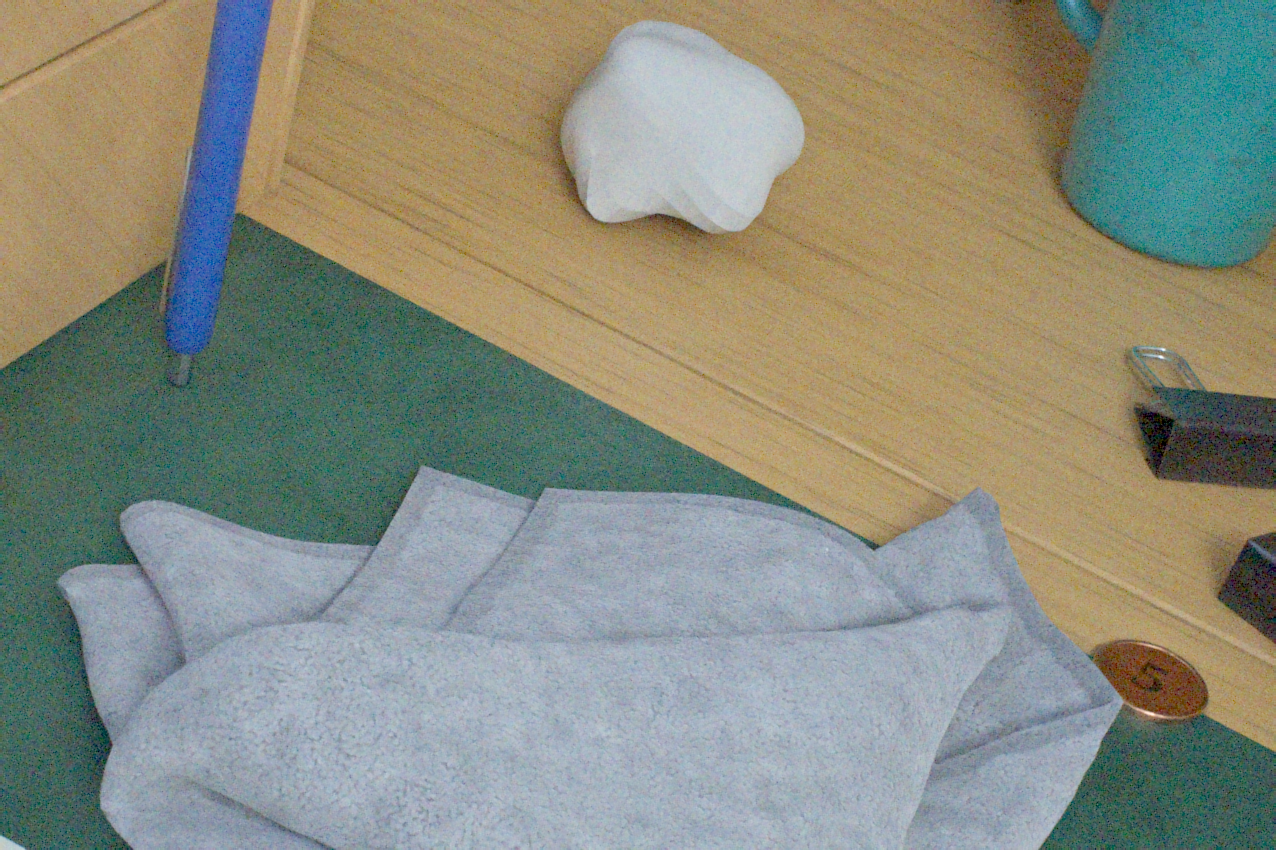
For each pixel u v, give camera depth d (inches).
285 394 23.50
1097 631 23.53
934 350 26.63
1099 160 28.98
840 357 26.12
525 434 23.86
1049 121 31.29
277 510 22.19
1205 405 25.77
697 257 26.99
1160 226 28.84
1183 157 28.35
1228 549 25.03
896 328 26.80
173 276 22.66
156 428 22.69
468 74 28.91
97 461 22.15
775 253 27.41
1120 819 21.56
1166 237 28.89
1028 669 22.07
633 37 26.48
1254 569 24.01
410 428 23.53
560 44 29.96
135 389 23.05
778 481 24.21
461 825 17.69
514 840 17.72
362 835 17.77
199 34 23.32
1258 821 21.94
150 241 24.20
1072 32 30.63
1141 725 22.59
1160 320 28.17
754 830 18.73
